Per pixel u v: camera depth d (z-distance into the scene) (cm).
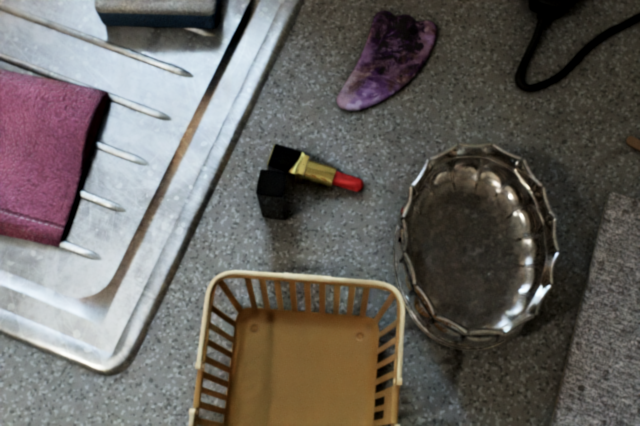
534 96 70.6
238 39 71.9
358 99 69.6
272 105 70.1
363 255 66.1
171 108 70.4
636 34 72.5
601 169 68.6
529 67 71.4
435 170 66.0
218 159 68.1
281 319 64.0
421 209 65.9
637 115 70.1
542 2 70.9
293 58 71.5
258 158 68.6
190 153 68.5
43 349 63.3
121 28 72.8
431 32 71.7
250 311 63.8
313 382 62.6
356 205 67.4
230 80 70.6
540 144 69.2
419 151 68.9
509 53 71.9
